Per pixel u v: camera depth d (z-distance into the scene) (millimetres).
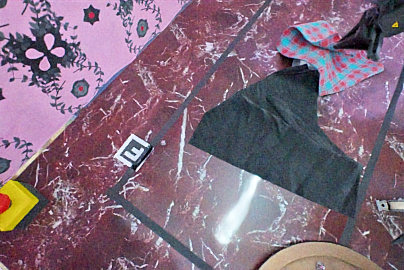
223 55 587
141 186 453
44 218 429
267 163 472
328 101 534
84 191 449
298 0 671
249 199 444
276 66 574
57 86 431
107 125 506
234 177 461
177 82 553
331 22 636
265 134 498
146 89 545
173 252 407
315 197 445
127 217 430
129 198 444
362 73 542
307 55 525
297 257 389
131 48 548
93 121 510
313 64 503
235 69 570
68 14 374
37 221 427
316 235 419
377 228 425
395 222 429
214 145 487
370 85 552
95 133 499
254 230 422
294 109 521
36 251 407
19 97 381
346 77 544
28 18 324
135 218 430
